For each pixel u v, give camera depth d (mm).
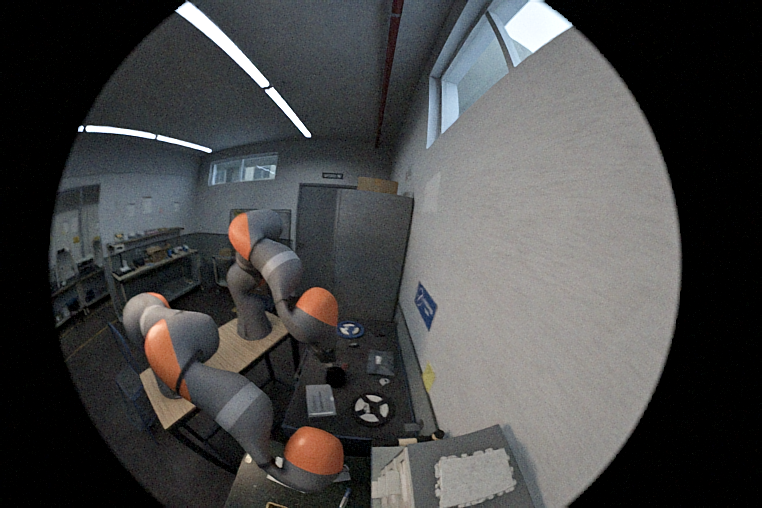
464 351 384
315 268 3153
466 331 398
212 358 632
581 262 121
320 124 1981
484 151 350
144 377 279
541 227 200
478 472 85
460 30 247
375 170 2693
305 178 2730
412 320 868
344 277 1212
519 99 173
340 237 1140
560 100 81
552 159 151
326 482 165
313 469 175
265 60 629
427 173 841
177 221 2330
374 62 786
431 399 476
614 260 65
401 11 244
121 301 986
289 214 2799
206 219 2892
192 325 261
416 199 1039
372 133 2215
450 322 492
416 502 70
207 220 2899
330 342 528
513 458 89
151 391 254
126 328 201
